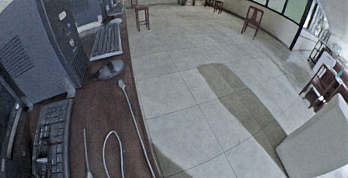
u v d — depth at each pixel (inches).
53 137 7.93
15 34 4.02
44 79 9.42
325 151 15.97
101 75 13.91
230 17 175.88
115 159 8.50
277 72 77.54
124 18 32.54
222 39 103.33
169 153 40.13
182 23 125.05
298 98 60.31
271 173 32.89
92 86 13.52
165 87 60.25
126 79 14.51
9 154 4.37
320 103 52.63
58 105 10.10
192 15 154.00
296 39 104.79
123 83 13.63
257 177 32.86
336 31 106.15
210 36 105.08
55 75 10.01
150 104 53.34
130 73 15.25
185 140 43.58
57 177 5.53
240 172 35.03
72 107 11.27
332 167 11.39
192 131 46.06
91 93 12.79
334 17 56.46
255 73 73.01
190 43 92.03
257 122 48.83
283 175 31.11
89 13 28.44
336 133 12.98
